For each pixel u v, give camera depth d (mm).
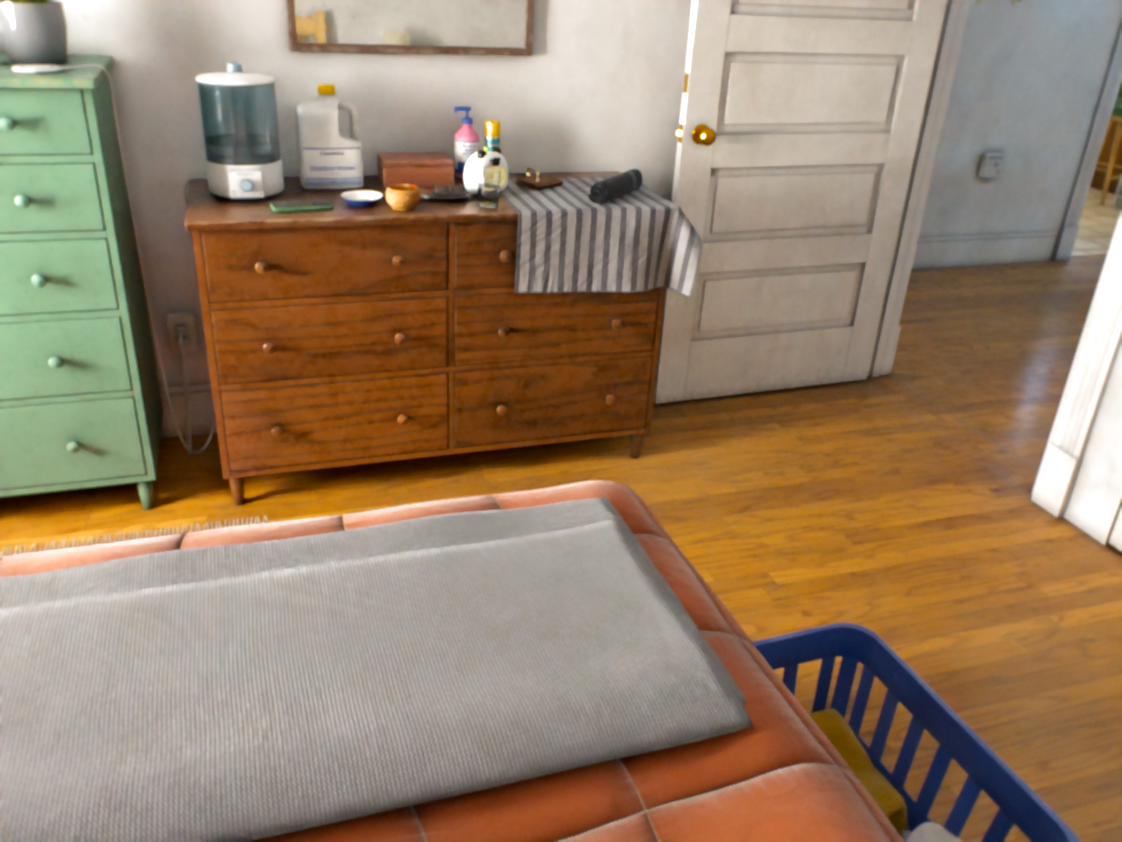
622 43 2915
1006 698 2114
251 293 2393
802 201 3230
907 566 2561
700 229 3134
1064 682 2172
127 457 2517
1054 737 2013
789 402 3477
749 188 3136
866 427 3321
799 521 2740
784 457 3089
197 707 1099
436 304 2563
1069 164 5150
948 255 5142
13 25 2185
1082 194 5254
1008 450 3217
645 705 1127
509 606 1298
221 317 2396
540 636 1244
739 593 2414
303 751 1038
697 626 1281
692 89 2908
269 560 1365
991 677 2175
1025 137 4980
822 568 2532
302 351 2503
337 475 2840
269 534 1423
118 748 1037
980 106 4808
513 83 2864
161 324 2852
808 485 2931
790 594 2421
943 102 3294
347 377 2577
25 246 2215
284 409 2559
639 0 2873
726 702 1140
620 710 1119
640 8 2885
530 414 2809
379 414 2654
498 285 2595
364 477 2837
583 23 2851
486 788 1024
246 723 1079
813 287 3406
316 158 2563
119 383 2424
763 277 3313
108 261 2287
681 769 1079
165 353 2894
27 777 993
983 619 2369
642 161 3106
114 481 2537
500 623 1264
